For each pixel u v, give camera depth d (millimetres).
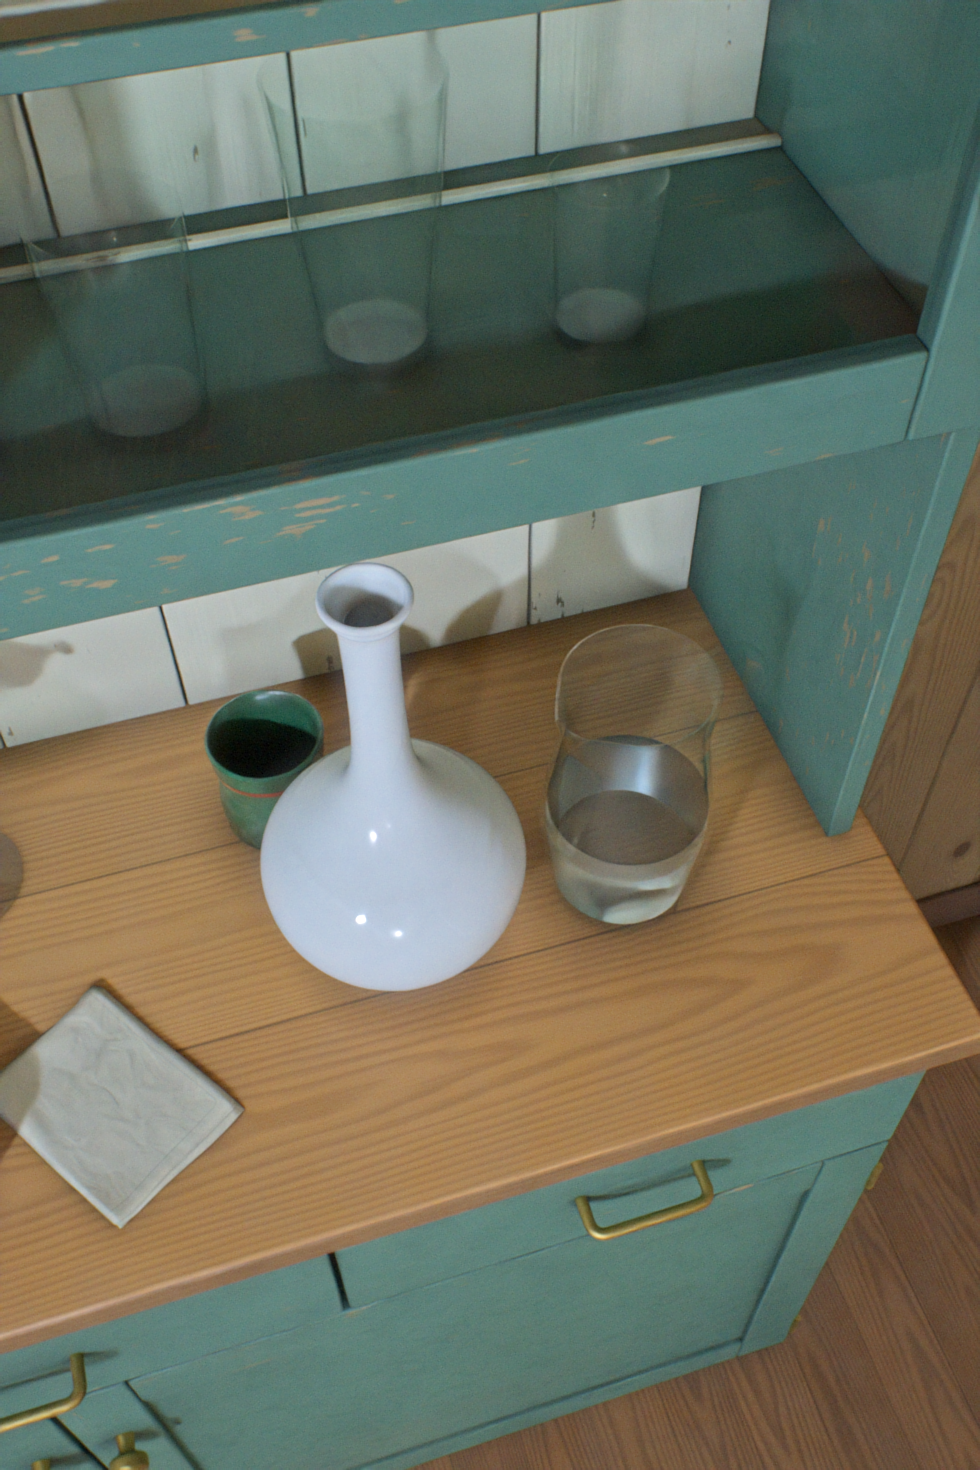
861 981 1027
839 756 1042
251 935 1051
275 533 672
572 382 760
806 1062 989
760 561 1095
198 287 812
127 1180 937
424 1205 929
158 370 767
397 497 678
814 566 1004
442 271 821
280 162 850
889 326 789
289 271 821
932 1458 1626
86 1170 941
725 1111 968
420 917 888
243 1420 1242
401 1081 981
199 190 848
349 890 887
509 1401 1474
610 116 892
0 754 1153
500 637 1228
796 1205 1251
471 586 1178
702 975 1030
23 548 634
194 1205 929
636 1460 1625
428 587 1164
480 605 1199
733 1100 972
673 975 1030
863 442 746
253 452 727
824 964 1035
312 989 1024
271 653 1167
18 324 791
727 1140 1049
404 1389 1321
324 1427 1337
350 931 890
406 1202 930
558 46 847
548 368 767
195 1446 1258
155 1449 1205
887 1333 1708
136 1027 1003
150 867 1087
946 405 743
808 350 776
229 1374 1135
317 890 894
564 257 829
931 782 1744
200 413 745
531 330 787
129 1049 993
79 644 1095
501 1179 939
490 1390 1417
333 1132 959
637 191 870
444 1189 935
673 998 1019
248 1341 1077
